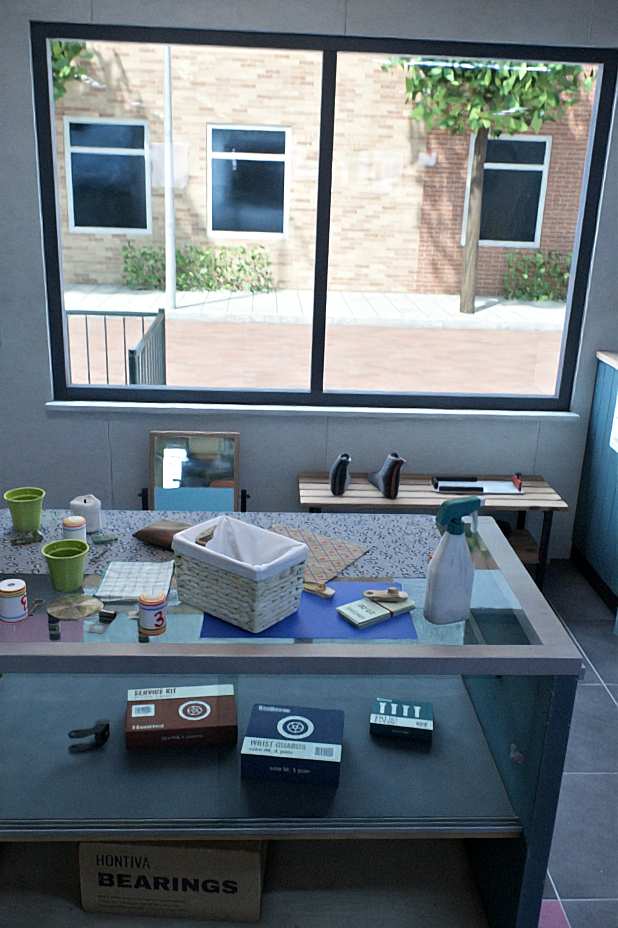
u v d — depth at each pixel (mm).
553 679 1632
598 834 2499
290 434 4003
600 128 3658
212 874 1973
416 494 3792
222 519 1810
